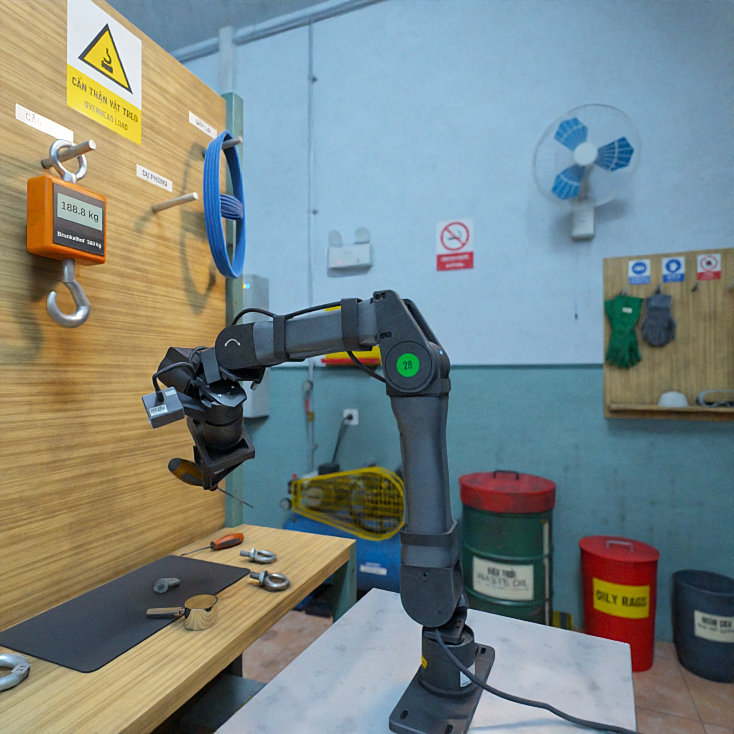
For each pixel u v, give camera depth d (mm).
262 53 3066
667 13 2232
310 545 1032
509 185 2492
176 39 3219
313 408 2912
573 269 2375
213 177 1017
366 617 731
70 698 544
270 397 3027
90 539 823
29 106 730
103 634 672
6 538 698
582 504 2353
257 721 512
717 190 2155
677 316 2194
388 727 503
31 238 689
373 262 2756
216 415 666
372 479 2499
